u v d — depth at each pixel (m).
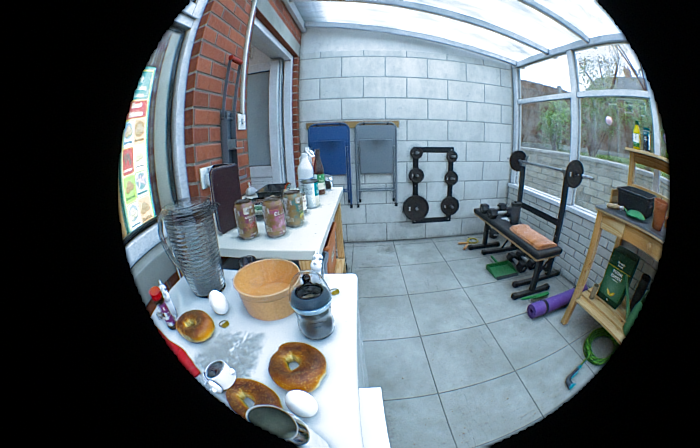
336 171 2.425
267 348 0.309
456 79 2.399
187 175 0.710
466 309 1.526
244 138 1.153
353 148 2.436
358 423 0.195
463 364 1.046
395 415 0.738
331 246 1.167
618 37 0.781
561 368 0.803
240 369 0.242
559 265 1.813
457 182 2.657
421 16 1.789
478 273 1.981
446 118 2.483
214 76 0.779
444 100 2.437
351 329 0.386
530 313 1.335
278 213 0.644
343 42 2.175
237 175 0.714
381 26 2.098
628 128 5.669
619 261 0.923
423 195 2.640
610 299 0.923
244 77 1.040
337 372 0.285
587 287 1.360
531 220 2.297
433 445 0.517
